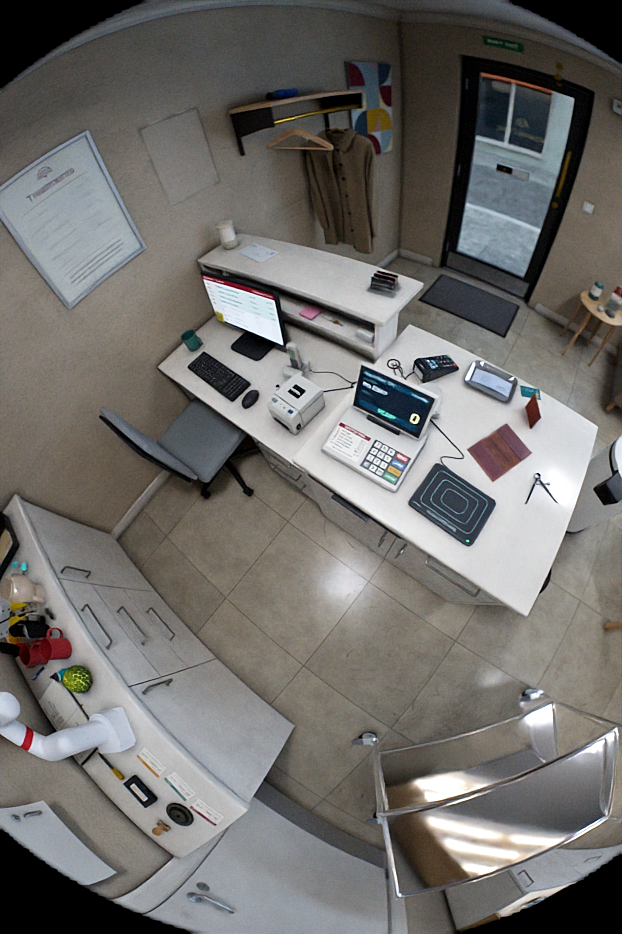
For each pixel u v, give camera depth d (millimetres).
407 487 957
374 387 928
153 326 1412
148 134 763
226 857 562
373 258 2675
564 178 1398
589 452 927
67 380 1164
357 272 1149
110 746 600
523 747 978
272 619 1633
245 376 1435
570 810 472
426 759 1039
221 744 838
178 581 1771
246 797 636
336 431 1021
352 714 1365
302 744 1308
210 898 283
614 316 1698
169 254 1242
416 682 1406
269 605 1669
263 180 1347
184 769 630
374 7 600
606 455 1189
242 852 626
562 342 2274
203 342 1585
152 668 995
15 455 1077
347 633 1564
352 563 1728
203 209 1219
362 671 1465
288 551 1795
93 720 635
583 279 1899
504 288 2577
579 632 1363
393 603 1607
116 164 767
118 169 789
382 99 1393
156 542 1894
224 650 1573
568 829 416
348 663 1492
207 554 1831
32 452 1155
